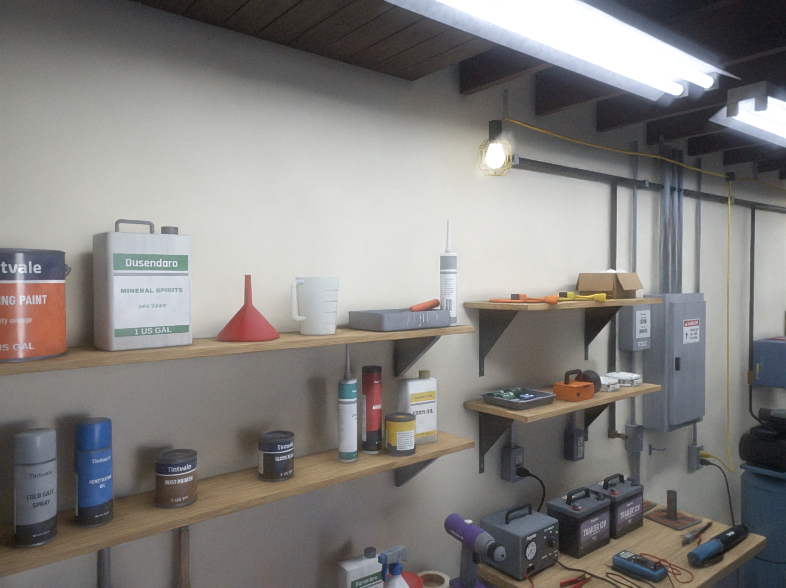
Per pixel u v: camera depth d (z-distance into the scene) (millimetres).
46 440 1080
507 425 1952
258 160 1496
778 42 1585
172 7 1325
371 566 1592
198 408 1411
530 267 2199
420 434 1687
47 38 1203
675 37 1462
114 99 1282
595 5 1243
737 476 3416
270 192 1518
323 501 1640
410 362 1736
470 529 1588
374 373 1594
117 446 1299
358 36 1477
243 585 1495
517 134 2135
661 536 2145
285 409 1558
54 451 1099
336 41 1509
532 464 2228
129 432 1314
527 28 1236
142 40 1317
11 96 1167
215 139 1424
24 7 1179
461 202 1961
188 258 1245
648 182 2619
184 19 1374
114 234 1147
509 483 2145
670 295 2662
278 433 1449
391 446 1584
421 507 1874
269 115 1513
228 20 1389
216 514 1232
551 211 2273
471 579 1606
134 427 1321
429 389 1702
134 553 1328
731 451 3361
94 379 1267
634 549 2042
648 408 2711
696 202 3036
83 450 1144
